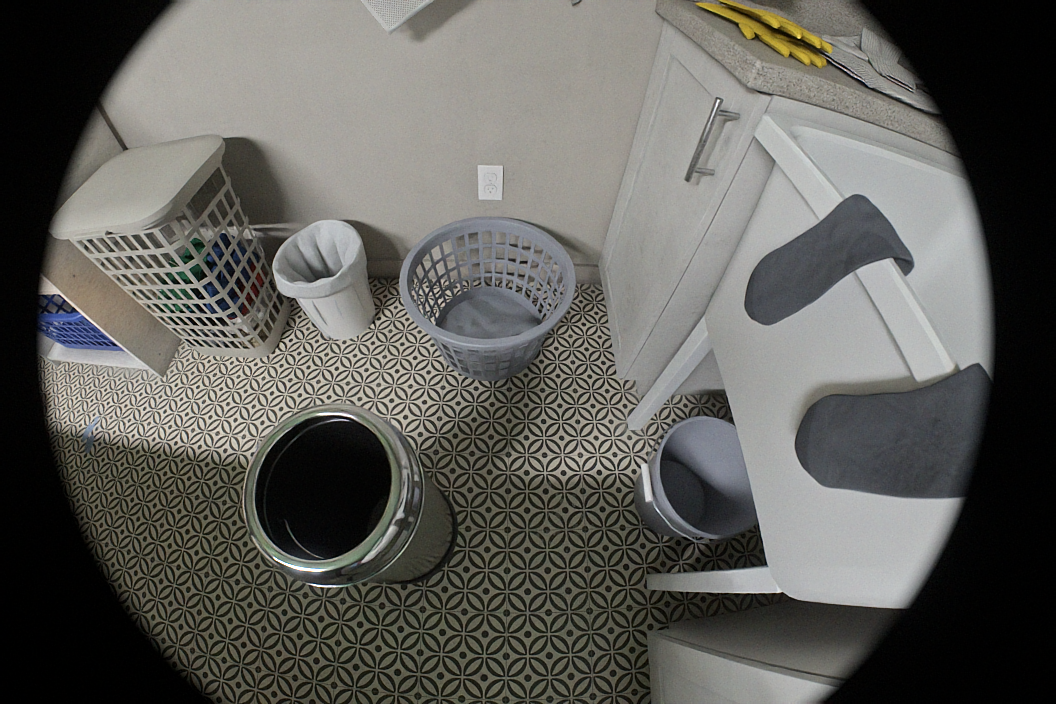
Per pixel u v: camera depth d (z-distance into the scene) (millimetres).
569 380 1140
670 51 649
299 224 1138
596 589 815
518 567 841
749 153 469
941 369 193
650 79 766
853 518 276
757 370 457
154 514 816
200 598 719
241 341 1088
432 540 623
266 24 644
